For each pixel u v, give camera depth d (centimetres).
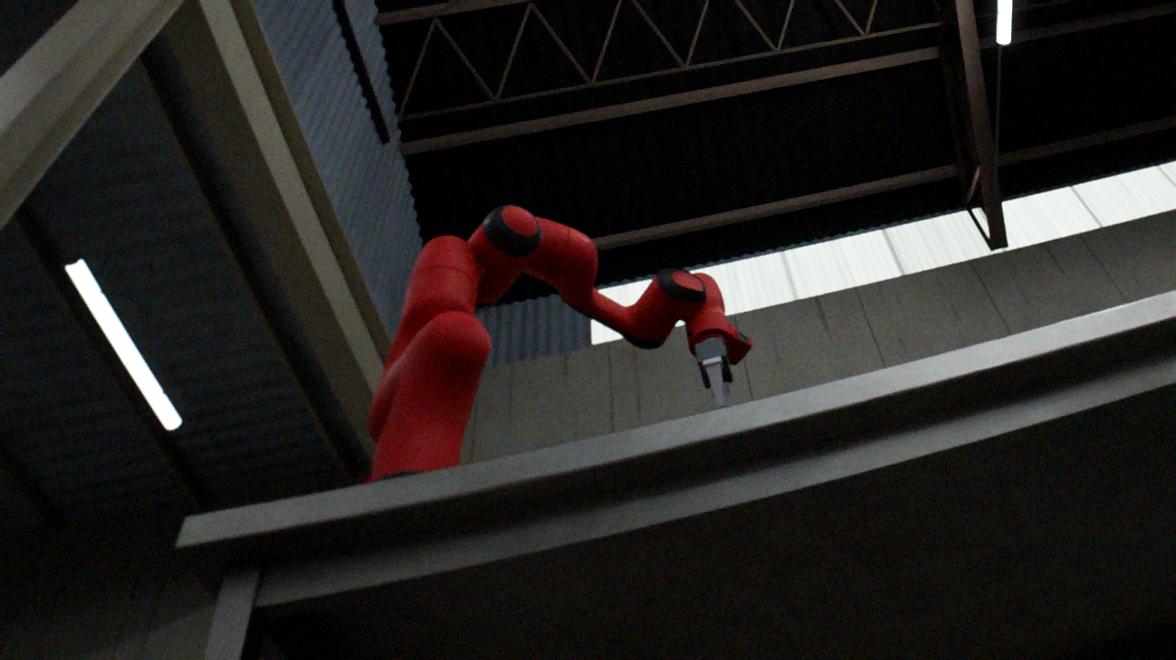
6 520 620.0
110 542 620.4
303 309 546.9
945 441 97.2
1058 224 913.4
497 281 154.7
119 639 554.2
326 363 569.3
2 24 477.9
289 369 618.6
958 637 126.2
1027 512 115.3
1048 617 130.4
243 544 84.1
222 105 477.2
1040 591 126.0
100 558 608.0
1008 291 829.3
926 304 821.1
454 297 137.9
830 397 97.7
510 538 88.7
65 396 588.5
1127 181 966.1
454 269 143.0
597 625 103.6
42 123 323.9
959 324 797.7
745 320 815.1
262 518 85.6
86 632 556.6
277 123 546.9
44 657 538.0
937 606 120.5
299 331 622.0
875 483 104.0
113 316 508.0
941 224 924.0
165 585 592.2
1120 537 124.8
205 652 76.7
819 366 764.5
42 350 569.0
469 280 144.0
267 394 636.8
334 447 660.3
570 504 92.1
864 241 908.0
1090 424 109.9
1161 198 938.1
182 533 83.8
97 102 345.8
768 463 95.9
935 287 839.3
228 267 583.2
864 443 97.6
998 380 101.2
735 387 748.8
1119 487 118.4
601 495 93.0
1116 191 952.8
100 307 499.8
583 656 105.9
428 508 88.0
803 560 107.5
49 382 579.3
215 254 578.0
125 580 593.7
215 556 84.0
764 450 96.4
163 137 533.5
